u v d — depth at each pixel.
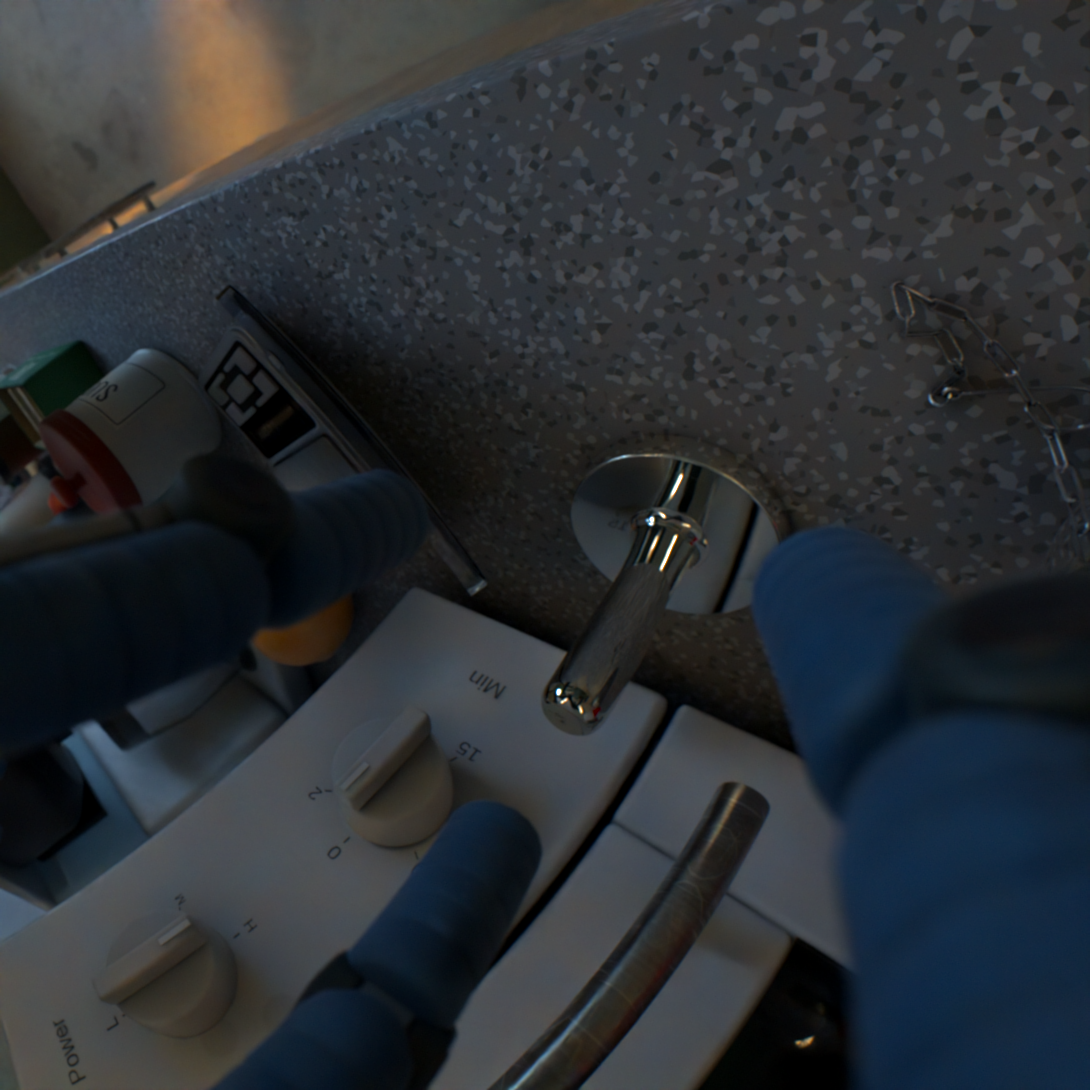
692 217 0.056
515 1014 0.073
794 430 0.053
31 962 0.167
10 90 1.660
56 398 0.402
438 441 0.160
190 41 0.960
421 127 0.098
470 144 0.090
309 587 0.053
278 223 0.164
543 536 0.136
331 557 0.054
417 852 0.122
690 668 0.097
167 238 0.225
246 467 0.059
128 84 1.216
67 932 0.170
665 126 0.052
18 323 0.502
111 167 1.556
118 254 0.270
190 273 0.229
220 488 0.054
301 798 0.162
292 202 0.152
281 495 0.056
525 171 0.083
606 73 0.055
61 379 0.400
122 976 0.122
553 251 0.088
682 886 0.051
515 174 0.085
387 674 0.177
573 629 0.140
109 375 0.314
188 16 0.910
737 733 0.075
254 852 0.157
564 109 0.067
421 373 0.150
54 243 0.529
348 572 0.056
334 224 0.143
